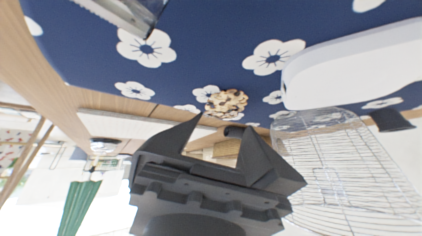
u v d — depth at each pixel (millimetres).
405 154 354
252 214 69
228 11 82
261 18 86
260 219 68
